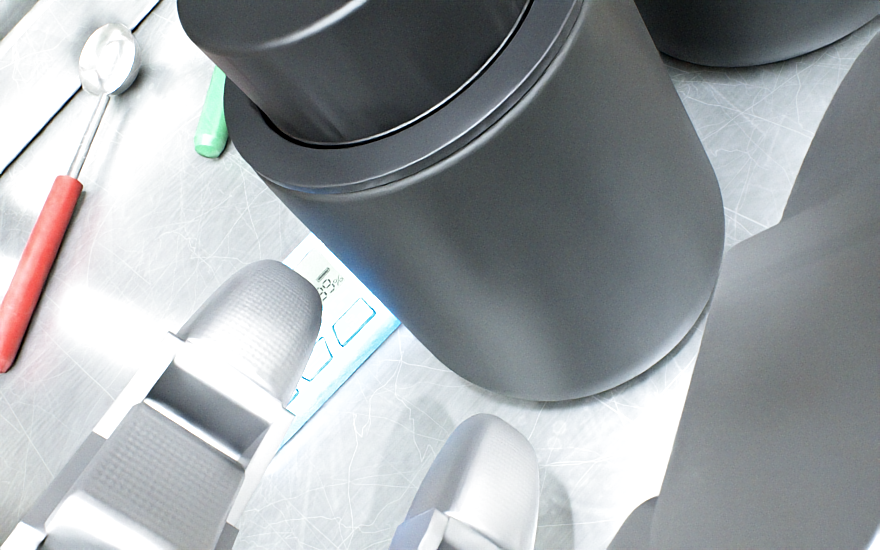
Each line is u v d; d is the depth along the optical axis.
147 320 0.325
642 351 0.194
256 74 0.129
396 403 0.247
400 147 0.134
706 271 0.195
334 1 0.117
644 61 0.154
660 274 0.179
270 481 0.257
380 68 0.125
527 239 0.151
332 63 0.123
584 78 0.136
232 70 0.132
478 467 0.150
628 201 0.159
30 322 0.365
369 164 0.135
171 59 0.412
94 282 0.355
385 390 0.252
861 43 0.227
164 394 0.133
